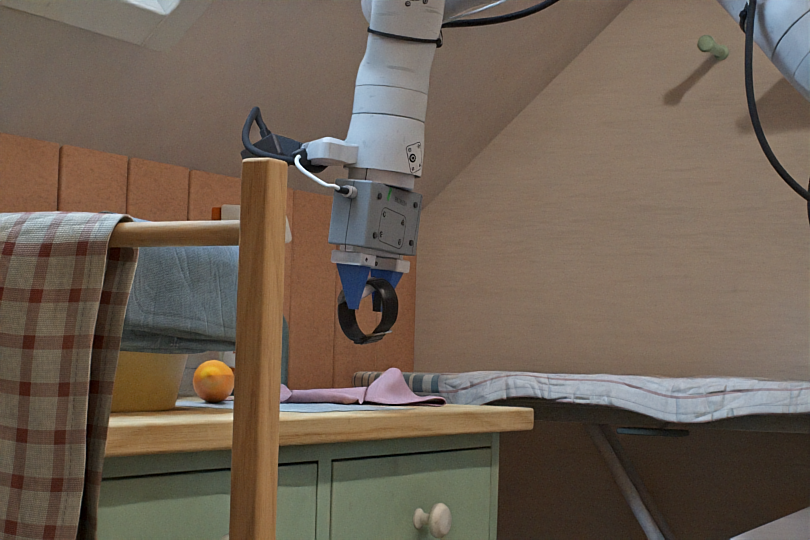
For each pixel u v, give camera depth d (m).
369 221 1.462
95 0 1.632
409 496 1.604
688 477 2.325
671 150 2.369
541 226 2.463
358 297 1.483
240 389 0.998
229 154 2.060
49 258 1.072
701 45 2.274
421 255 2.562
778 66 1.507
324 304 2.314
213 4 1.777
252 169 1.004
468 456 1.720
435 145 2.404
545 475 2.434
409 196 1.527
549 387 2.000
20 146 1.757
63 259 1.068
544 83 2.460
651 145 2.384
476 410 1.663
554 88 2.467
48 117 1.760
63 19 1.626
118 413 1.311
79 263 1.061
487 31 2.214
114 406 1.321
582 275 2.425
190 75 1.862
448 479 1.679
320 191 2.298
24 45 1.637
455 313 2.526
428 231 2.559
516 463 2.459
